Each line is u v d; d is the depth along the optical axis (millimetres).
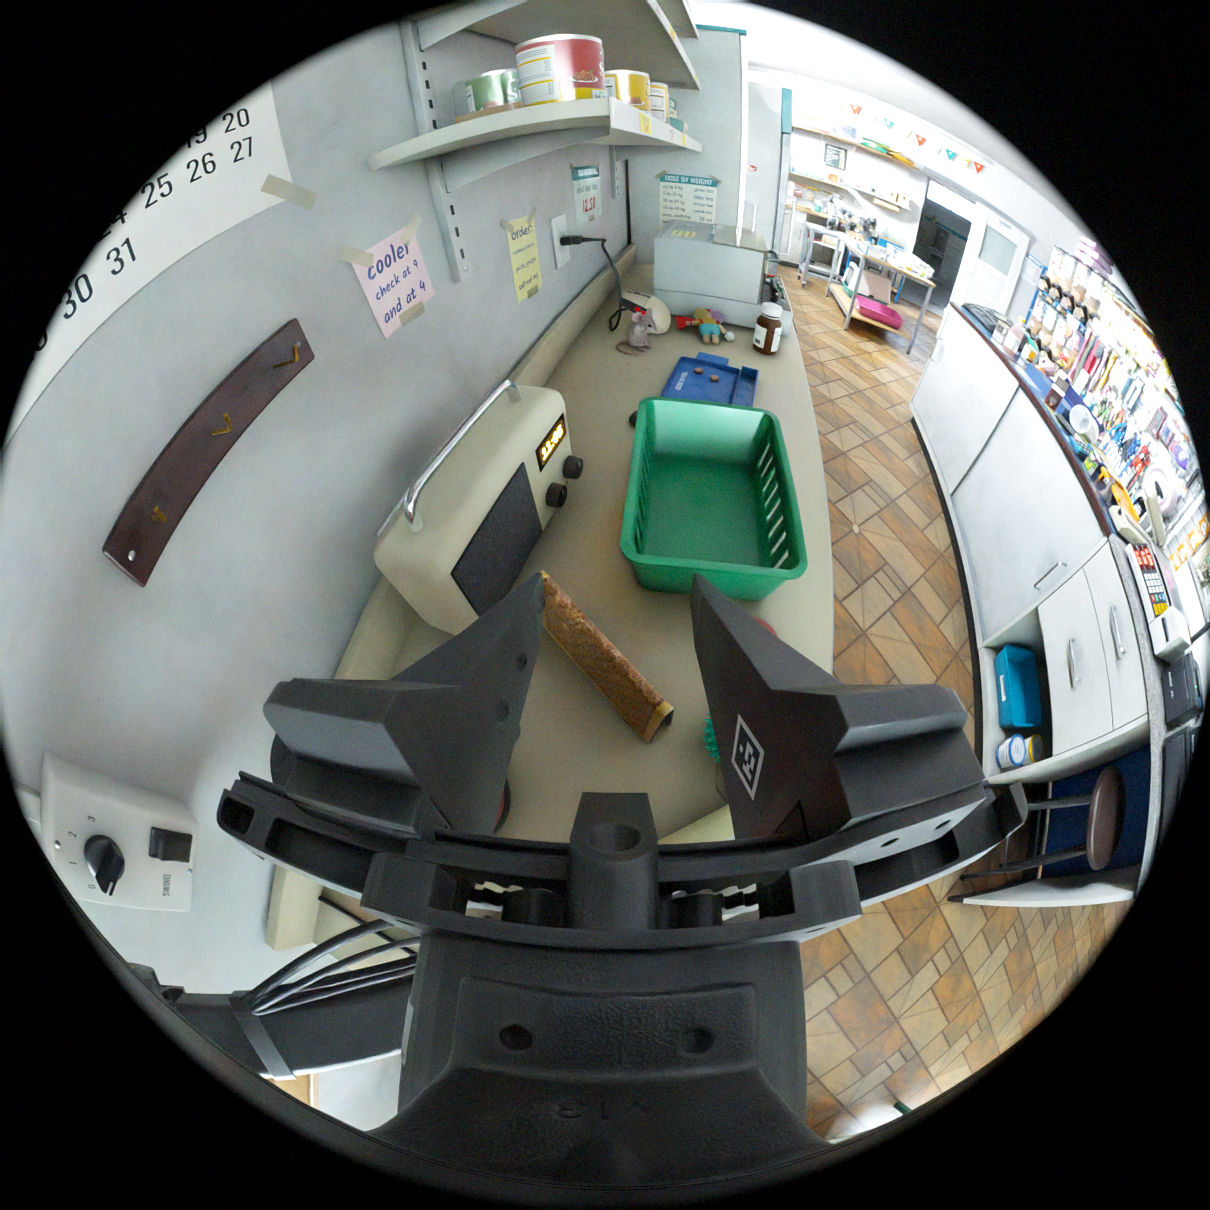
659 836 339
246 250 130
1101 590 502
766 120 684
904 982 674
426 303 356
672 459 553
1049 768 648
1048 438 732
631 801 56
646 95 207
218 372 165
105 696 113
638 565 401
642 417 478
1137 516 411
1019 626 945
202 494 187
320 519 318
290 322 199
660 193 801
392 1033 115
